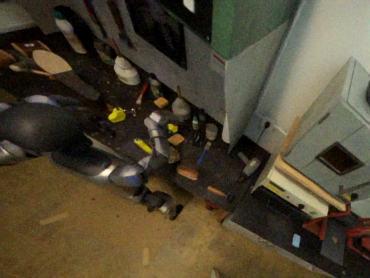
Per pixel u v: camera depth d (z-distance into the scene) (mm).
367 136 411
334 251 858
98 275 1152
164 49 757
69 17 726
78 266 1122
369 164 483
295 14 511
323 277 2049
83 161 459
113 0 662
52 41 752
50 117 341
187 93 939
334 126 425
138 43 788
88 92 669
